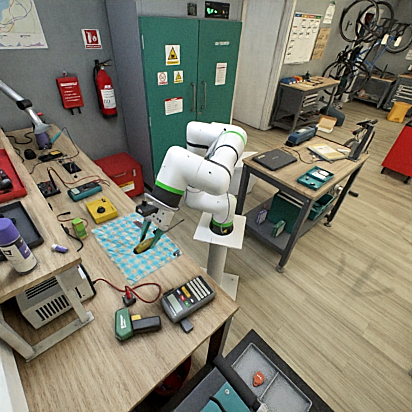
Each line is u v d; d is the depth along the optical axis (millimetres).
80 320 895
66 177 1604
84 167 1714
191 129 1126
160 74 2155
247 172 2037
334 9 4384
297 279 2163
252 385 775
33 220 822
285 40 3897
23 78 1983
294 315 1900
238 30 2484
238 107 5063
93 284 977
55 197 1437
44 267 684
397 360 1696
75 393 732
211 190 768
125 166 2671
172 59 2159
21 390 661
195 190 1321
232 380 586
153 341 860
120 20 2019
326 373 1604
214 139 1107
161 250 1179
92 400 722
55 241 759
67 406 708
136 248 824
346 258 2394
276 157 1982
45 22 1901
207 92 2626
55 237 771
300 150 2179
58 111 2271
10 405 567
